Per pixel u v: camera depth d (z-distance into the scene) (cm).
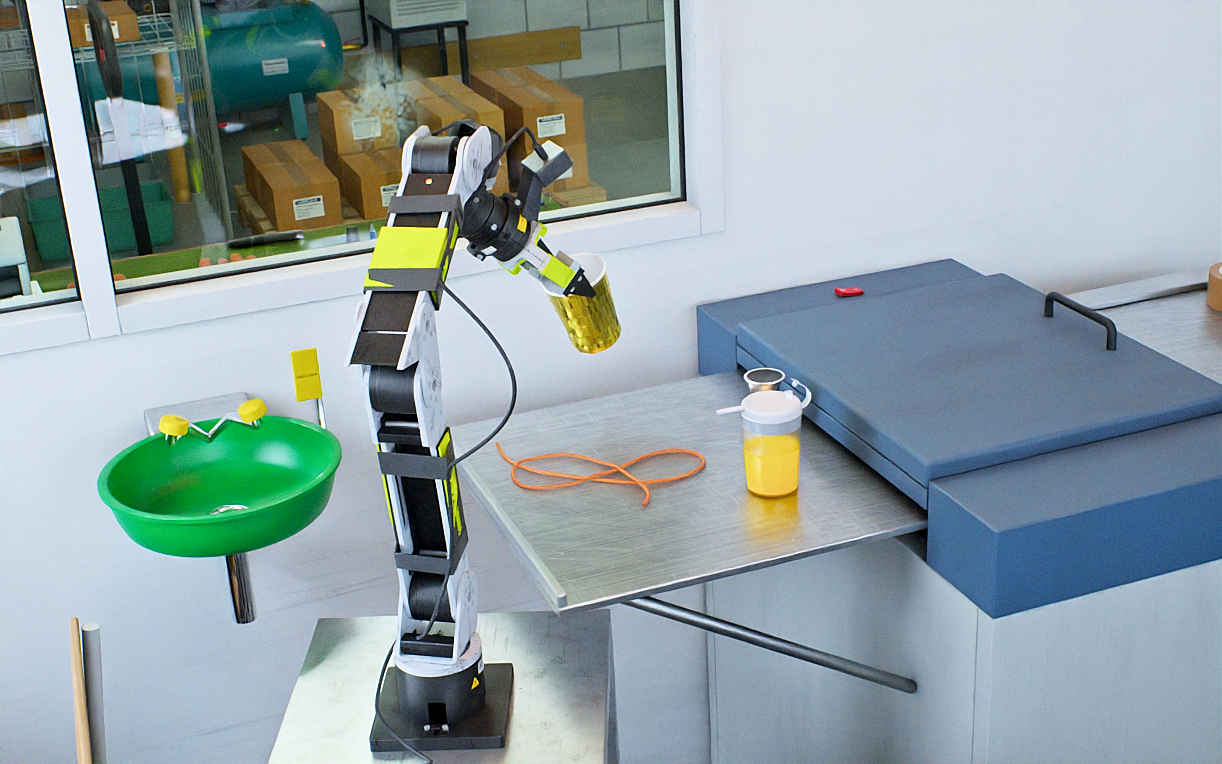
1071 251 272.2
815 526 193.0
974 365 215.9
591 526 196.0
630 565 186.9
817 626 228.0
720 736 273.2
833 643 224.0
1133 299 252.7
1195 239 280.7
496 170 179.0
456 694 174.8
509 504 202.5
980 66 253.7
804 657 195.1
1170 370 211.0
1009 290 240.8
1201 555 191.1
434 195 166.5
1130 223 274.5
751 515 196.4
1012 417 200.5
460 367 240.1
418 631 179.3
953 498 186.4
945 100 253.6
